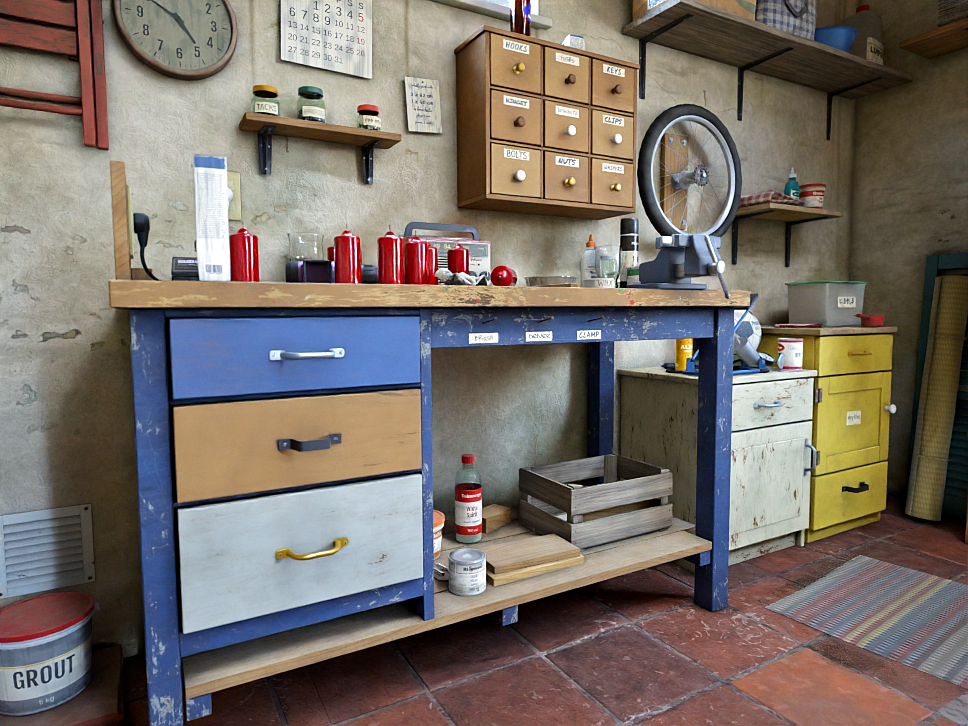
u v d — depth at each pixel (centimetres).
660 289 146.5
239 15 152.1
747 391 191.9
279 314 107.0
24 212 133.5
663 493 173.5
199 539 101.2
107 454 143.9
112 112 140.3
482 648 151.1
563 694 132.8
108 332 142.5
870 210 277.2
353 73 165.6
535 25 193.1
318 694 133.7
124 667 144.0
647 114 219.6
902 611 167.3
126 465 145.9
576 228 207.2
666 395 200.4
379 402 115.2
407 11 173.3
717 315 162.2
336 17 162.4
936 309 240.5
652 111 220.7
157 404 98.4
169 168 146.6
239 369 102.6
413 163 177.0
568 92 180.2
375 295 111.6
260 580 106.4
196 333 99.1
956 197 248.0
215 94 150.5
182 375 98.5
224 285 99.0
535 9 196.6
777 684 136.0
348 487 113.2
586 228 209.2
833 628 158.8
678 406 196.1
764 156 252.2
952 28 226.3
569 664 144.0
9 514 135.3
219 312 102.2
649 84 219.2
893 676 138.6
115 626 146.8
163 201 146.4
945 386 236.0
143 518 98.4
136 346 96.4
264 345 104.4
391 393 116.3
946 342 237.0
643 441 210.5
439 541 155.9
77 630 124.4
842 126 277.2
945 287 239.0
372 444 115.0
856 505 227.8
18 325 134.1
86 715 119.5
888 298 272.1
